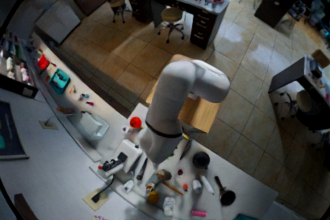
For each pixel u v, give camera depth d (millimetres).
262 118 1515
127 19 2027
